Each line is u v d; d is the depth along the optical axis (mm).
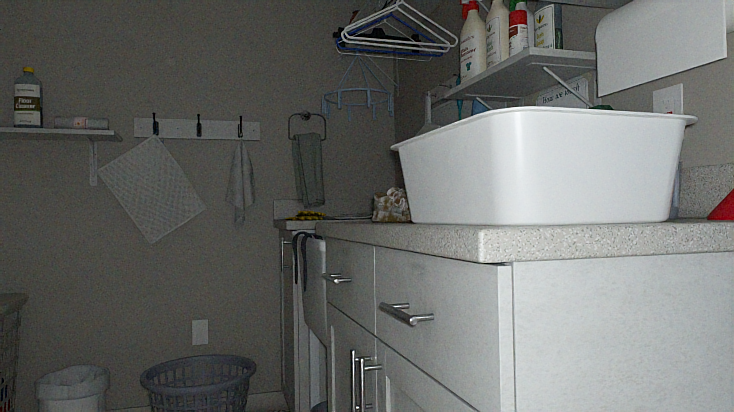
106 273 2259
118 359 2264
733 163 907
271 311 2457
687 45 851
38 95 2092
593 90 1268
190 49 2382
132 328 2283
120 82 2294
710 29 812
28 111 2072
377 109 2634
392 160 2650
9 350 2056
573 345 588
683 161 1027
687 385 634
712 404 644
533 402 572
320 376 2054
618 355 606
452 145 749
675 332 630
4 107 2165
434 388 733
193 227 2366
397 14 2192
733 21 816
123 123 2294
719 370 649
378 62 2642
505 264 580
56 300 2202
